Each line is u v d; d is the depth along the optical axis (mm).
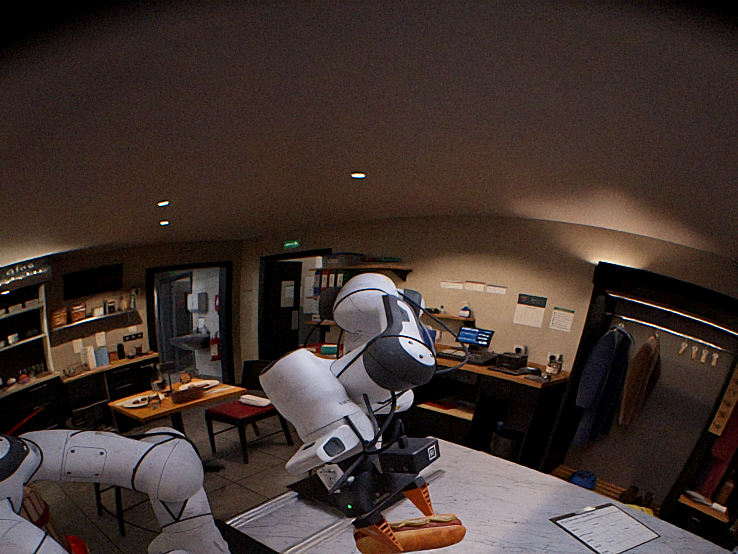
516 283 2183
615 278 1655
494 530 1142
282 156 666
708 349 1771
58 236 969
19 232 606
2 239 576
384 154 717
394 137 528
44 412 2426
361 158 765
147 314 2893
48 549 419
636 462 2664
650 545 1155
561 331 2307
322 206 1691
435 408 2811
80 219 829
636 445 2579
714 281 1367
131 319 2763
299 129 409
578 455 2919
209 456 2948
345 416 462
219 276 3231
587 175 669
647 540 1170
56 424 2594
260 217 1876
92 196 575
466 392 3089
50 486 2524
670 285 1404
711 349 1757
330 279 2641
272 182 1030
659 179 488
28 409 2270
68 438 495
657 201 726
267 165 756
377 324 558
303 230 2530
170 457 580
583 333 1790
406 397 979
